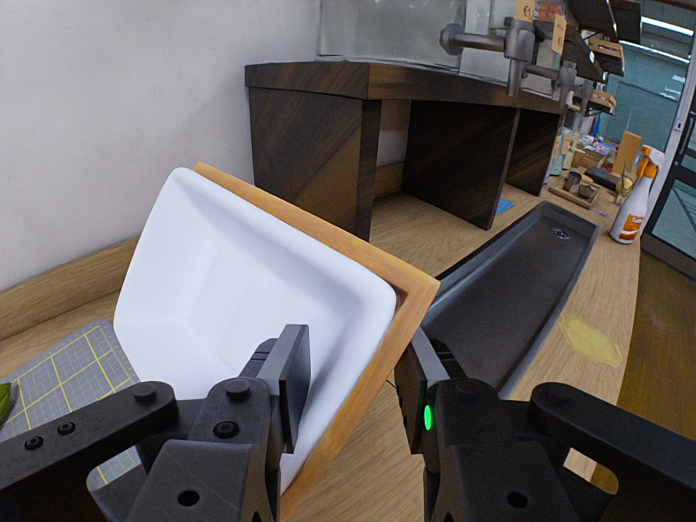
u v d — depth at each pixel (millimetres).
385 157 590
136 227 340
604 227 588
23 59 163
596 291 385
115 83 245
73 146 244
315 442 71
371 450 212
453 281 427
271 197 107
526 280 456
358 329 72
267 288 114
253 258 122
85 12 183
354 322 79
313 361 103
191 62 290
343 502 177
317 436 70
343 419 80
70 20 177
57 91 205
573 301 365
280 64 264
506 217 575
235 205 94
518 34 188
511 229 530
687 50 3684
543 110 451
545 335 313
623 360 273
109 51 223
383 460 205
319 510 171
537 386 52
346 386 69
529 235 586
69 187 259
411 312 79
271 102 309
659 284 1887
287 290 113
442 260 435
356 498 179
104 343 265
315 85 237
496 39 208
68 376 222
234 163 396
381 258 86
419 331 88
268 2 305
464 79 262
